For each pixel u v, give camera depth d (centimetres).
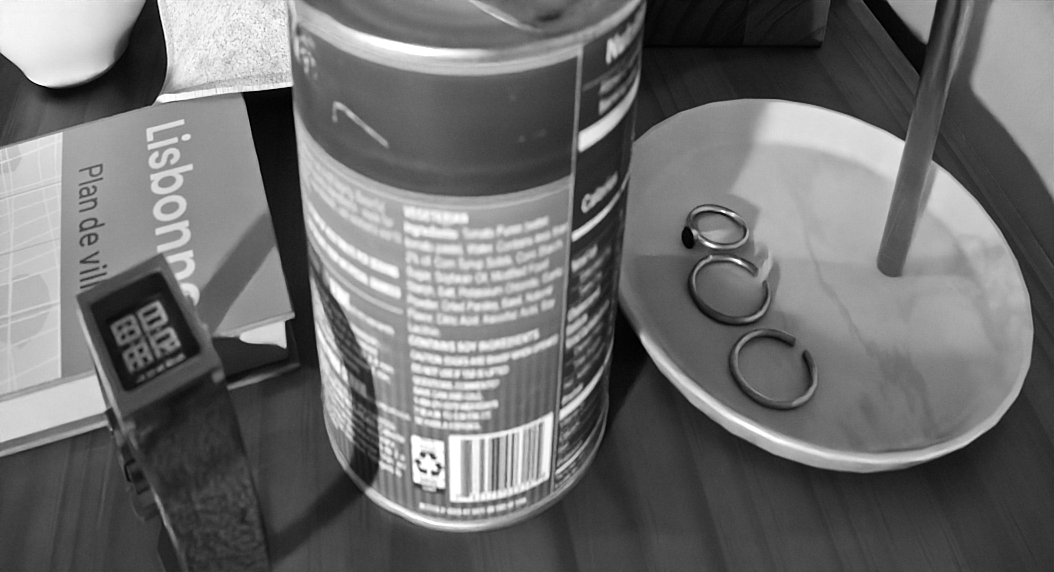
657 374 29.8
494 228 20.8
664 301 30.9
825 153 37.0
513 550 25.3
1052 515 26.5
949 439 26.4
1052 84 36.7
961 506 26.7
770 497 26.8
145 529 24.9
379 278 21.8
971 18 42.1
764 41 43.4
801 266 32.5
